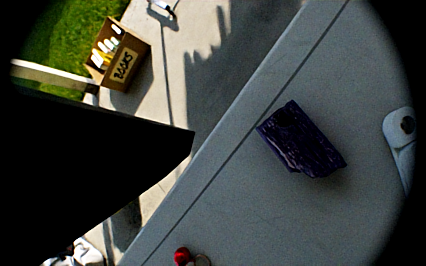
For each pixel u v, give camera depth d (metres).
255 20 0.929
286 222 0.153
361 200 0.127
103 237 1.480
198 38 1.095
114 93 1.466
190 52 1.118
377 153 0.123
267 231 0.160
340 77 0.137
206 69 1.058
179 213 0.206
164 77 1.210
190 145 0.076
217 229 0.183
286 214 0.153
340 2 0.137
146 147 0.054
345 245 0.129
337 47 0.139
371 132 0.126
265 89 0.166
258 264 0.161
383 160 0.121
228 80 0.989
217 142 0.187
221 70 1.012
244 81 0.946
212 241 0.185
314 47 0.147
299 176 0.150
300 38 0.153
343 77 0.136
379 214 0.119
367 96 0.128
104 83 1.217
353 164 0.131
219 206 0.183
